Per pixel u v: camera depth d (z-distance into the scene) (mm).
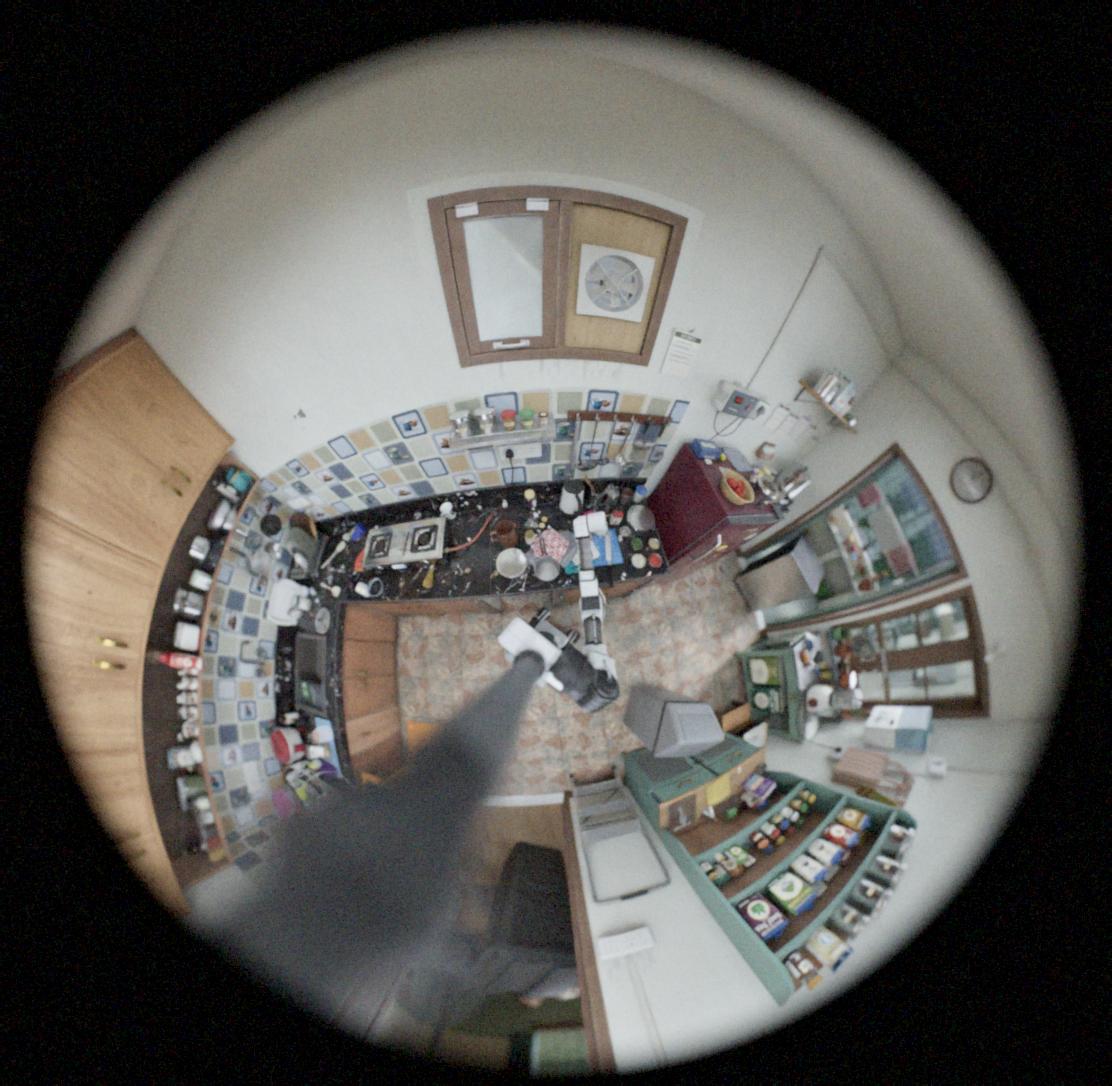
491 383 694
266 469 580
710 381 686
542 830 940
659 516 1422
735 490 810
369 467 907
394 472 998
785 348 407
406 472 1023
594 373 700
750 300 290
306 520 1037
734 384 664
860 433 494
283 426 464
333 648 911
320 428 589
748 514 835
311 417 519
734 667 1598
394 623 1673
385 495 1144
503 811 1027
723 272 235
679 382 717
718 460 975
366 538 1259
